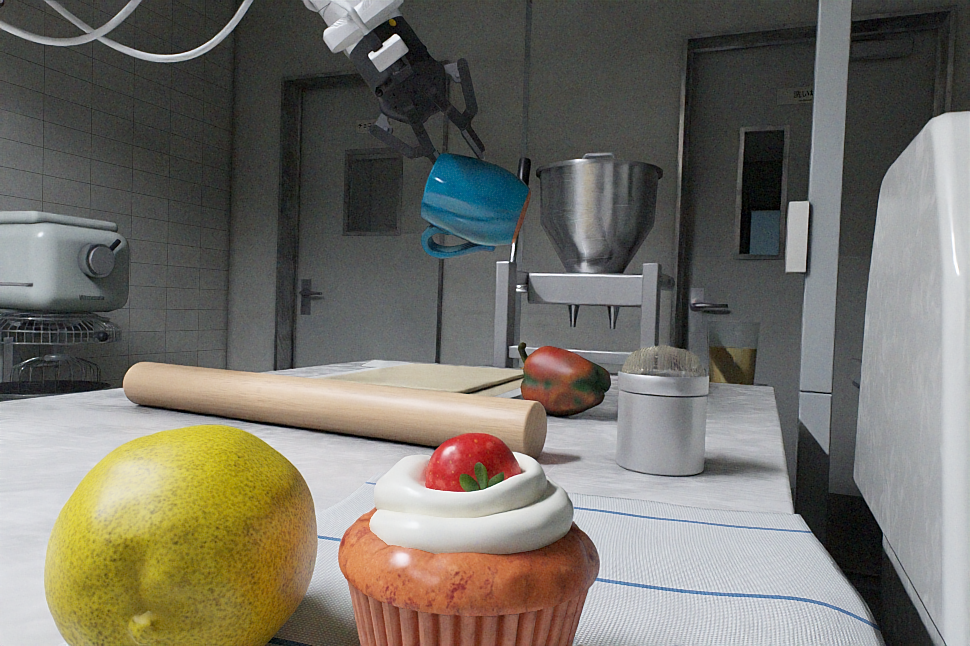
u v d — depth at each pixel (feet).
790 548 1.136
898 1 8.233
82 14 9.183
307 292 11.506
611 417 2.513
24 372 8.653
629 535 1.190
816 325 3.902
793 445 9.051
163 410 2.326
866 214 8.726
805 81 8.964
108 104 9.583
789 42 8.980
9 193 8.397
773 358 9.128
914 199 1.953
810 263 3.910
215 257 11.538
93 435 1.883
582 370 2.397
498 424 1.724
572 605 0.615
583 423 2.359
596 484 1.540
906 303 1.994
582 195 4.788
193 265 11.104
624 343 9.423
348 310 11.467
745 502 1.439
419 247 10.984
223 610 0.610
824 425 3.892
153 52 10.238
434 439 1.823
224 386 2.162
